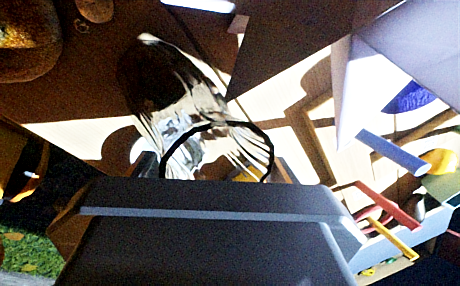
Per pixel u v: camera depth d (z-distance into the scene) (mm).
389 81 185
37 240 1374
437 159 493
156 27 241
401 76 184
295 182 128
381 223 682
